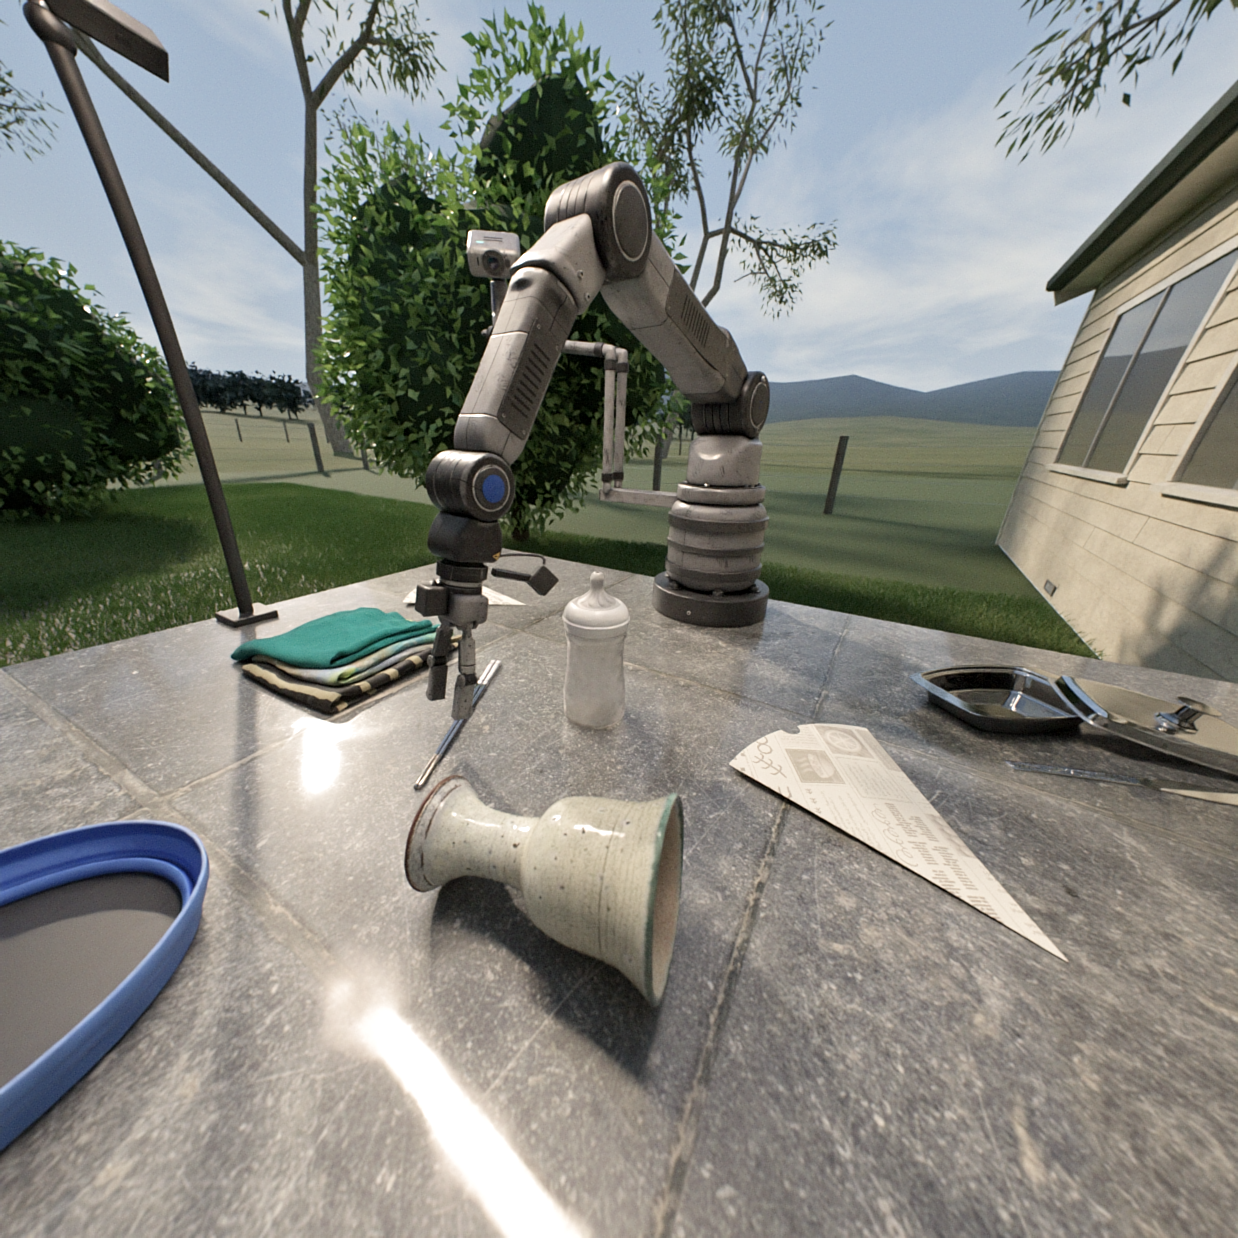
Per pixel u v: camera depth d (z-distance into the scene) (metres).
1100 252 4.238
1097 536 3.224
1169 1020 0.287
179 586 3.492
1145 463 2.926
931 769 0.460
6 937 0.309
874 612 3.411
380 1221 0.206
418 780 0.420
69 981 0.283
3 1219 0.219
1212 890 0.364
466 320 3.485
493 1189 0.212
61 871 0.336
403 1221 0.206
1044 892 0.348
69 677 0.595
